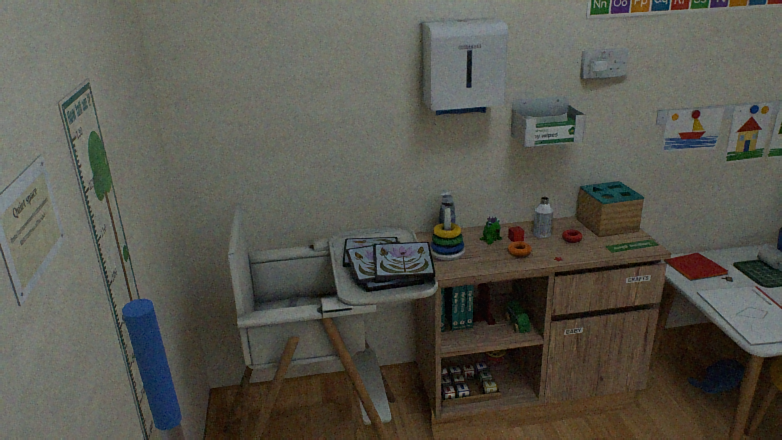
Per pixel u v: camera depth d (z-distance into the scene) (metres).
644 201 2.308
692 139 2.229
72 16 1.214
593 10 1.984
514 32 1.975
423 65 1.947
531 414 2.287
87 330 1.123
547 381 2.161
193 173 1.992
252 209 2.073
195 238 2.082
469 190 2.174
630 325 2.120
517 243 2.058
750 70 2.162
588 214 2.170
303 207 2.100
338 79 1.946
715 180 2.321
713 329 2.614
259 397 2.381
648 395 2.385
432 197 2.162
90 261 1.175
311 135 2.004
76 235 1.116
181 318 1.948
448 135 2.079
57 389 0.968
